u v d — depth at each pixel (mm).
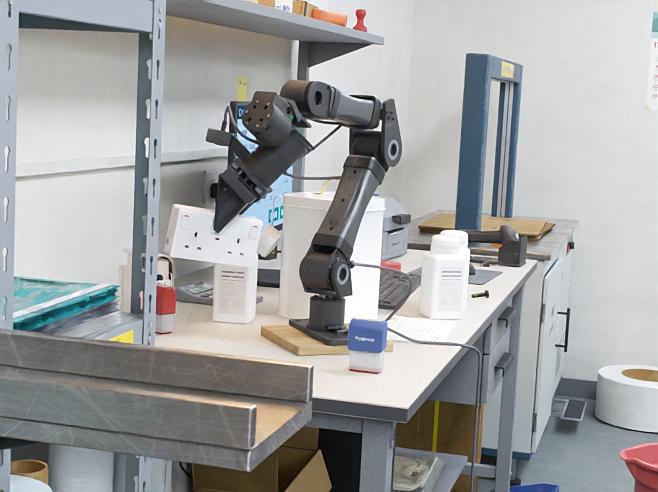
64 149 2266
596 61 4991
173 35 2715
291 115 1938
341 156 4216
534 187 5117
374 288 2382
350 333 1923
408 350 2119
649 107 4952
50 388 846
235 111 2525
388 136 2169
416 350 2122
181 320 2285
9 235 1216
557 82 5043
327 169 4054
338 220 2123
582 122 5033
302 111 1990
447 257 2420
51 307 1368
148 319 1571
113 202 2489
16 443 938
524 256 3327
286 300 2368
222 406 812
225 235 1980
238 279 2268
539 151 5095
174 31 2718
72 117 2286
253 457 818
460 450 3687
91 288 1503
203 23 2881
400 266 3096
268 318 2350
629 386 4655
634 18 4931
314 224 2316
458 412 3676
